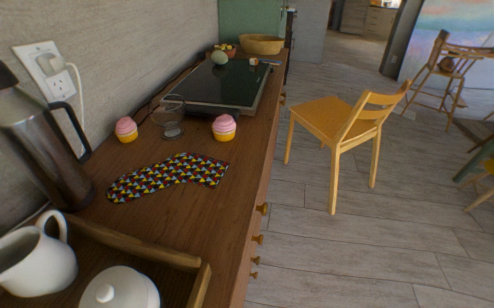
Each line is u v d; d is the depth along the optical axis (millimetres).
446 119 2299
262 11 1210
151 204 422
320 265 1097
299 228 1273
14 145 275
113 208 409
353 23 5670
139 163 509
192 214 408
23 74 346
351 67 3477
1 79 248
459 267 1041
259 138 583
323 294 981
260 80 775
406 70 2998
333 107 1423
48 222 329
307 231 1256
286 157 1632
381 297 948
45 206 399
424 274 1018
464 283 984
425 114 2367
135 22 606
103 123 571
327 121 1300
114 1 507
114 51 553
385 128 2087
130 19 581
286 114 2221
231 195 443
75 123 364
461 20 2526
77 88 461
